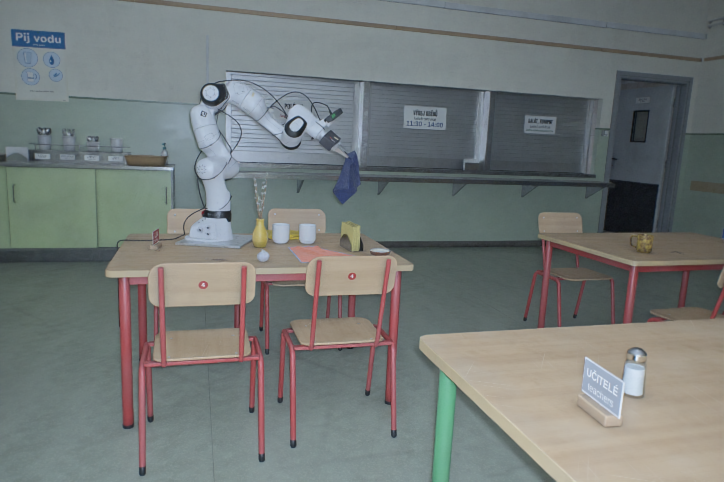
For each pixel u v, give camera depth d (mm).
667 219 7184
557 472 786
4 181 4583
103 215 4836
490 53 6115
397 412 2423
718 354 1255
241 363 2867
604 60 6518
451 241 6383
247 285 1879
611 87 6608
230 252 2442
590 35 6410
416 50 5881
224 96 2550
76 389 2499
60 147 5126
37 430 2148
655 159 7302
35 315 3448
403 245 6228
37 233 4702
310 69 5617
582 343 1286
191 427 2222
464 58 6043
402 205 6147
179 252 2395
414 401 2533
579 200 6765
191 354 1971
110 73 5131
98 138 5109
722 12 6604
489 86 6180
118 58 5127
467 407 2499
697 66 6890
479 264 5528
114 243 4901
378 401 2517
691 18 6743
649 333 1380
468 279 4888
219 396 2495
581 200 6773
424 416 2398
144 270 2062
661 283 5073
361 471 1979
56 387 2509
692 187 7007
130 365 2155
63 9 4939
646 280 5166
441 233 6338
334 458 2052
